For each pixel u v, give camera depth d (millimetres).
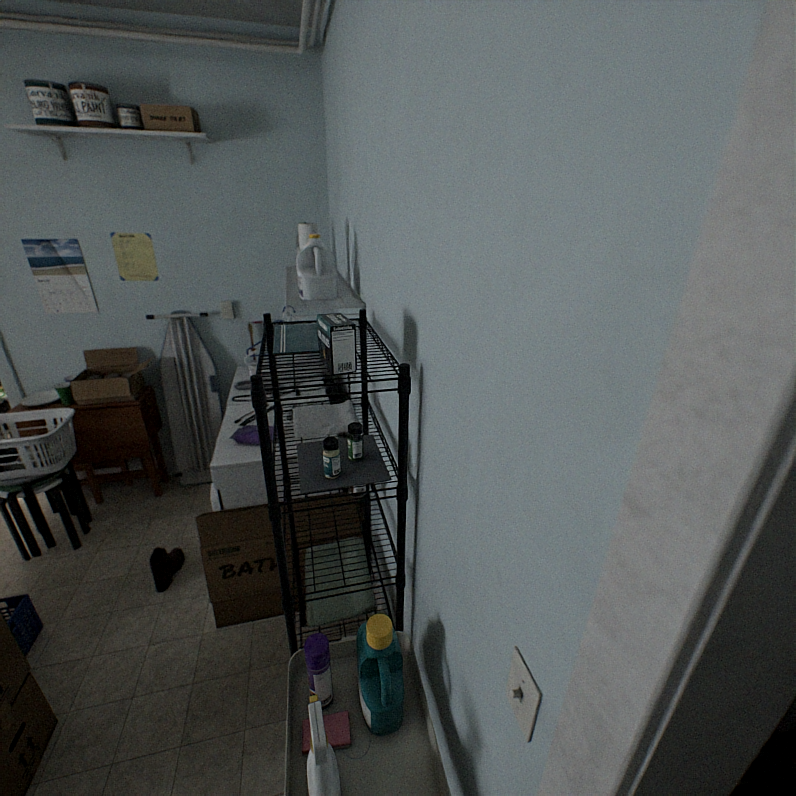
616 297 362
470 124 606
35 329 2533
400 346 1138
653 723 356
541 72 435
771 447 241
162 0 1981
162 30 2076
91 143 2245
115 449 2608
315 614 1476
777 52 215
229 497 1812
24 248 2357
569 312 425
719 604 294
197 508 2752
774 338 230
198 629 1966
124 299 2583
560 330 443
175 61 2193
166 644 1897
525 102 468
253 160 2452
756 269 235
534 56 444
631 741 369
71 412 2309
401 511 1100
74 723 1606
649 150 316
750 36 243
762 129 225
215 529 1819
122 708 1655
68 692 1707
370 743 970
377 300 1394
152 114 2110
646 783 395
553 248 442
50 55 2072
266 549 1908
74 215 2354
